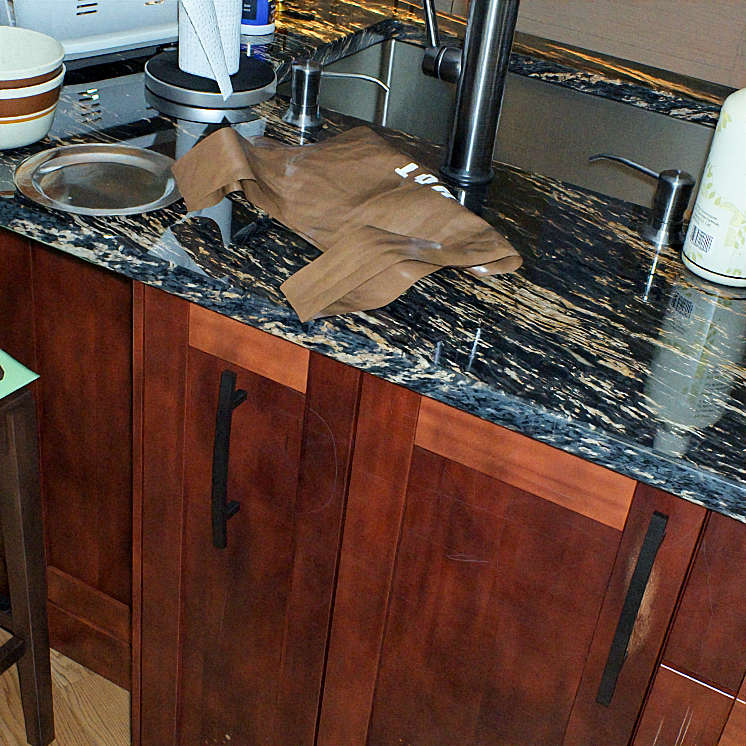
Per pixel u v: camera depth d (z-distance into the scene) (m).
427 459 1.003
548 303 1.026
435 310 0.993
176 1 1.507
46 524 1.714
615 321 1.012
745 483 0.831
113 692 1.777
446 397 0.923
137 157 1.172
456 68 1.191
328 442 1.040
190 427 1.133
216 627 1.246
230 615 1.225
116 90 1.346
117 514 1.626
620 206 1.224
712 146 1.065
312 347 0.969
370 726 1.187
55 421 1.606
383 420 0.998
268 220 1.103
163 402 1.125
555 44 1.698
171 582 1.238
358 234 0.982
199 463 1.149
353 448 1.037
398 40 1.733
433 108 1.747
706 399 0.920
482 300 1.017
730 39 3.244
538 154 1.695
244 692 1.270
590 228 1.169
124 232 1.050
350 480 1.047
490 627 1.050
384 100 1.779
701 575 0.906
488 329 0.976
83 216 1.068
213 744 1.340
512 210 1.185
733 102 1.035
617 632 0.927
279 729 1.254
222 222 1.089
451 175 1.233
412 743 1.169
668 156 1.602
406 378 0.934
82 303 1.478
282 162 1.147
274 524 1.133
